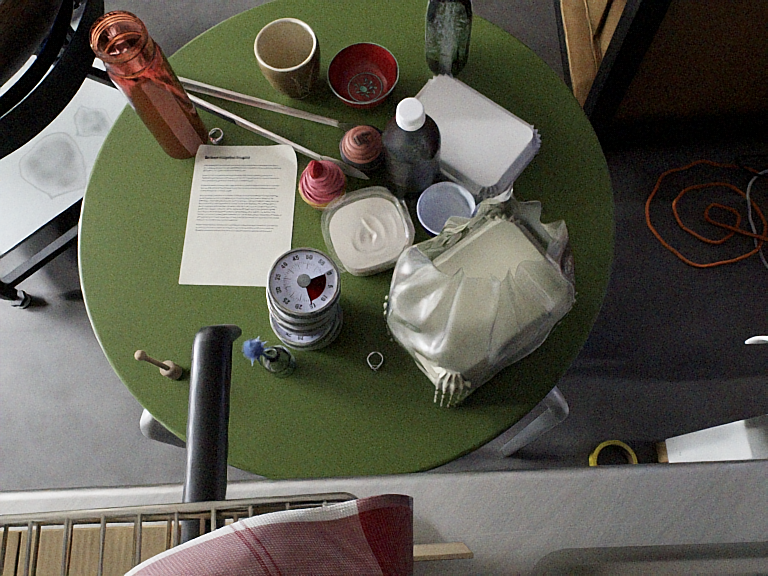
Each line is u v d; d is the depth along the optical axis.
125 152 0.936
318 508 0.361
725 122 1.567
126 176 0.924
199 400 0.433
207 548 0.317
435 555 0.466
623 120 1.588
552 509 0.591
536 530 0.586
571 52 1.687
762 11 1.242
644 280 1.577
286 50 0.929
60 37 1.233
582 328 0.821
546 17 1.816
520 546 0.583
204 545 0.321
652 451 1.459
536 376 0.806
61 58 1.162
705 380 1.498
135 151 0.936
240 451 0.801
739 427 1.061
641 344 1.531
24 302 1.636
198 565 0.301
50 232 1.712
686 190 1.630
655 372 1.510
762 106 1.552
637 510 0.586
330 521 0.359
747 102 1.534
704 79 1.441
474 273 0.694
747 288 1.556
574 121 0.907
